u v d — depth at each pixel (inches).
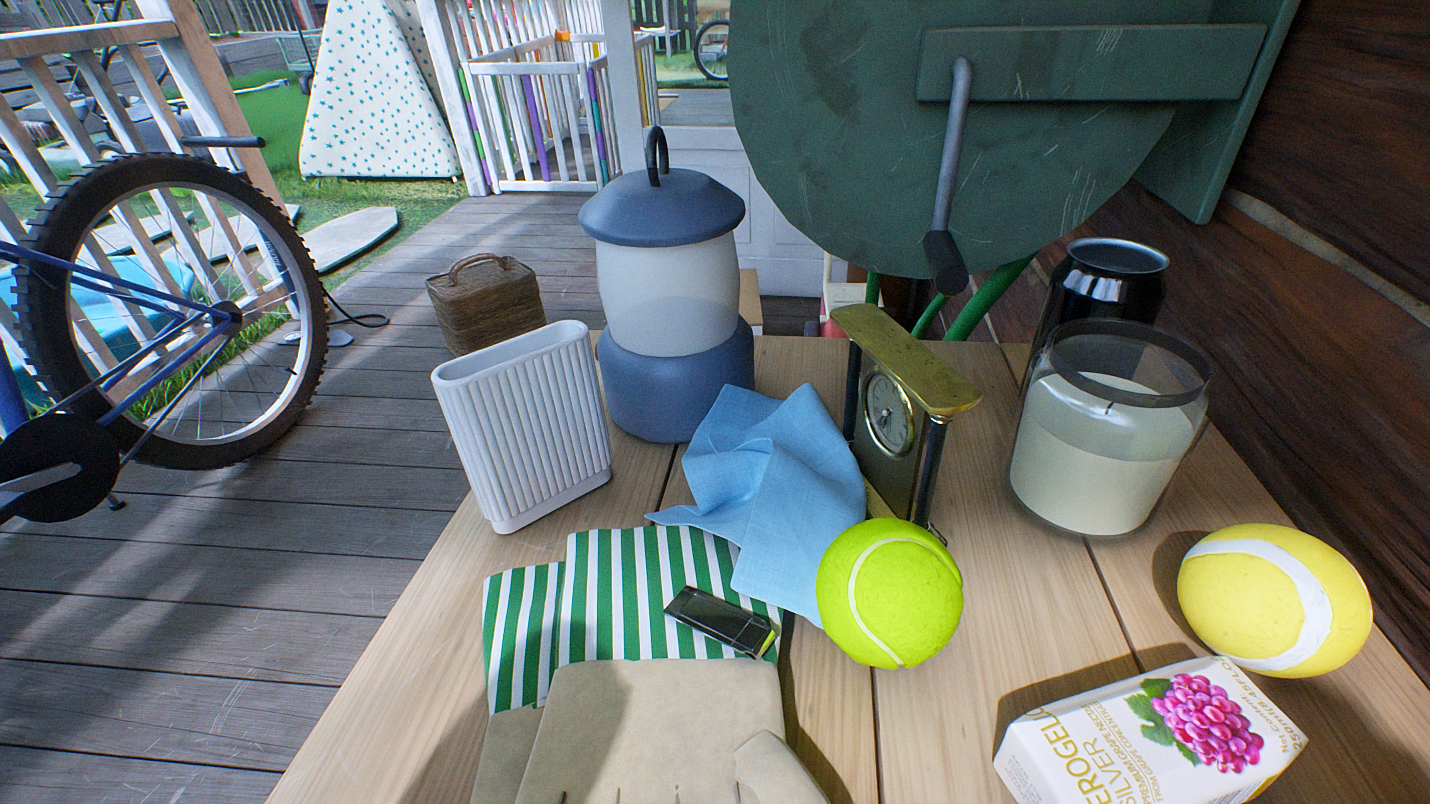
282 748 39.18
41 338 43.93
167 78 199.36
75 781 37.83
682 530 13.25
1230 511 14.77
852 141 21.57
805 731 10.81
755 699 10.34
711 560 12.57
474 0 123.53
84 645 45.39
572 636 11.28
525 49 139.66
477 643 12.32
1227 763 8.83
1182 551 13.83
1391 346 14.66
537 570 13.38
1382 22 15.33
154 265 65.17
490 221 116.23
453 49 114.43
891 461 14.26
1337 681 11.35
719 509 14.97
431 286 71.74
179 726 40.43
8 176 140.60
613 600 11.91
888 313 57.79
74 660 44.43
